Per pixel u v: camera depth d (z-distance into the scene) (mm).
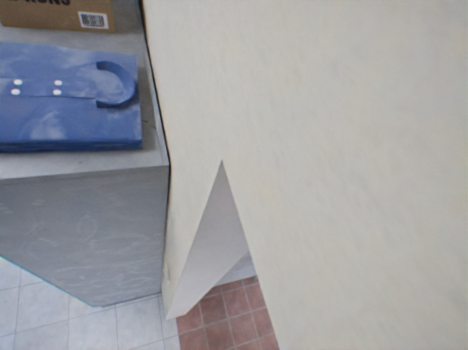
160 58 554
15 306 1776
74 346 1748
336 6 94
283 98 132
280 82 133
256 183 174
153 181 611
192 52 295
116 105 568
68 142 507
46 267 899
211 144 265
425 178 72
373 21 81
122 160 547
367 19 83
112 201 638
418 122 72
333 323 115
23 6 633
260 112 158
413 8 69
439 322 72
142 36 780
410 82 72
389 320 88
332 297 114
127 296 1783
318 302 124
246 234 202
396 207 81
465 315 66
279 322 165
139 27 799
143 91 665
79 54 620
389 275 86
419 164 73
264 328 2108
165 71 507
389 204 83
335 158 103
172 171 579
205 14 235
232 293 2185
